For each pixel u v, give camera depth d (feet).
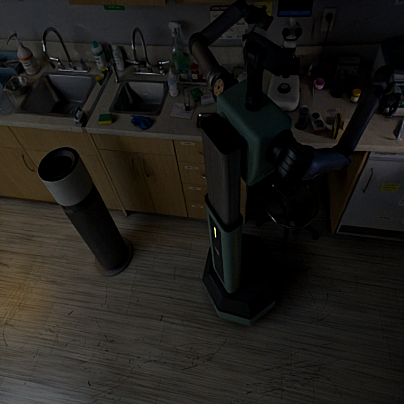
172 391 6.358
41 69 7.817
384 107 4.759
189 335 6.904
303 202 8.220
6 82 7.603
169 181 7.312
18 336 7.329
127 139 6.568
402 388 6.028
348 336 6.586
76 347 7.041
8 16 7.483
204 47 4.883
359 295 7.018
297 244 7.840
